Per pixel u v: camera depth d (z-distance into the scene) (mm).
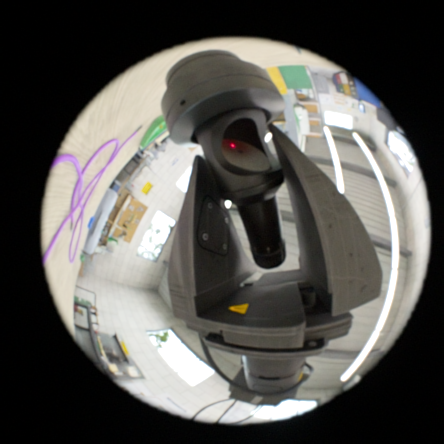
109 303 1218
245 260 94
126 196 2071
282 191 2998
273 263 74
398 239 874
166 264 3321
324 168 2711
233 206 3145
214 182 58
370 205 1645
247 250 2721
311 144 3400
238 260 81
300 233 58
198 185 50
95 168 98
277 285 70
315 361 903
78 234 143
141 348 855
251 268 110
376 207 1521
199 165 52
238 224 3127
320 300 61
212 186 62
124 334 865
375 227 1438
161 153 2494
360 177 2002
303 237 52
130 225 2357
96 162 87
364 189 1844
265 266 77
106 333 519
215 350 1804
